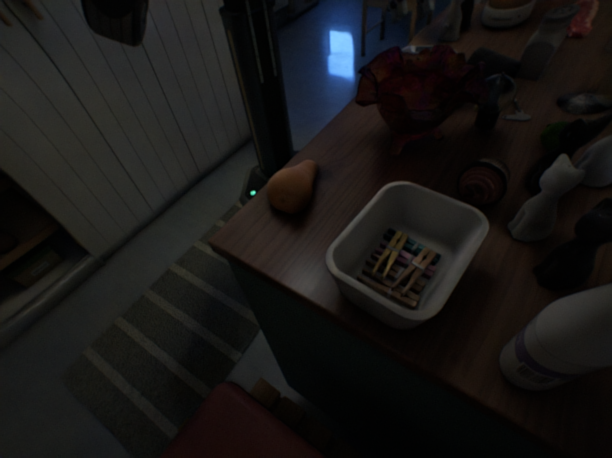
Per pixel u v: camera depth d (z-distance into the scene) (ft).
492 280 1.315
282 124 4.373
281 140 4.523
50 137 3.985
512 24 2.573
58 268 5.053
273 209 1.684
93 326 4.746
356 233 1.297
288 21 10.949
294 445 1.612
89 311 4.907
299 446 1.609
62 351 4.558
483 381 1.097
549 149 1.693
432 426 1.602
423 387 1.317
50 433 3.943
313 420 2.195
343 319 1.282
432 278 1.323
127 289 5.075
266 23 3.433
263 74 3.769
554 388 1.064
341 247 1.245
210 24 5.105
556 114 1.902
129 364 4.314
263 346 4.293
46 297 4.751
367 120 2.063
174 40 4.744
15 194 4.866
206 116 5.768
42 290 4.814
